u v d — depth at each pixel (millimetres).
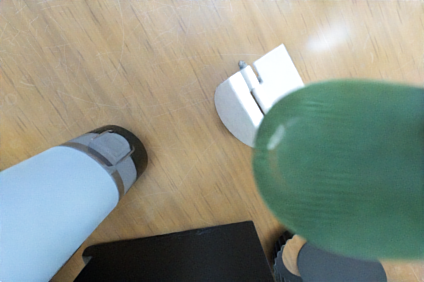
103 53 188
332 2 182
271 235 229
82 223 119
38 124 200
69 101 196
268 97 145
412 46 190
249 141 169
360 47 190
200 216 223
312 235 54
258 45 188
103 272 183
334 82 59
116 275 177
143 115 200
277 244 224
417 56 192
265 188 61
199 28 185
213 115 201
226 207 221
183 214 222
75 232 114
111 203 145
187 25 184
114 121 201
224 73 193
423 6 184
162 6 181
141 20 183
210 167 212
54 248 102
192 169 212
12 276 84
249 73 137
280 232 229
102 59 189
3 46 186
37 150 206
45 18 181
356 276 212
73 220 113
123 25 183
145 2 180
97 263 196
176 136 205
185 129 203
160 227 225
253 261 167
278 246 220
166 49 188
